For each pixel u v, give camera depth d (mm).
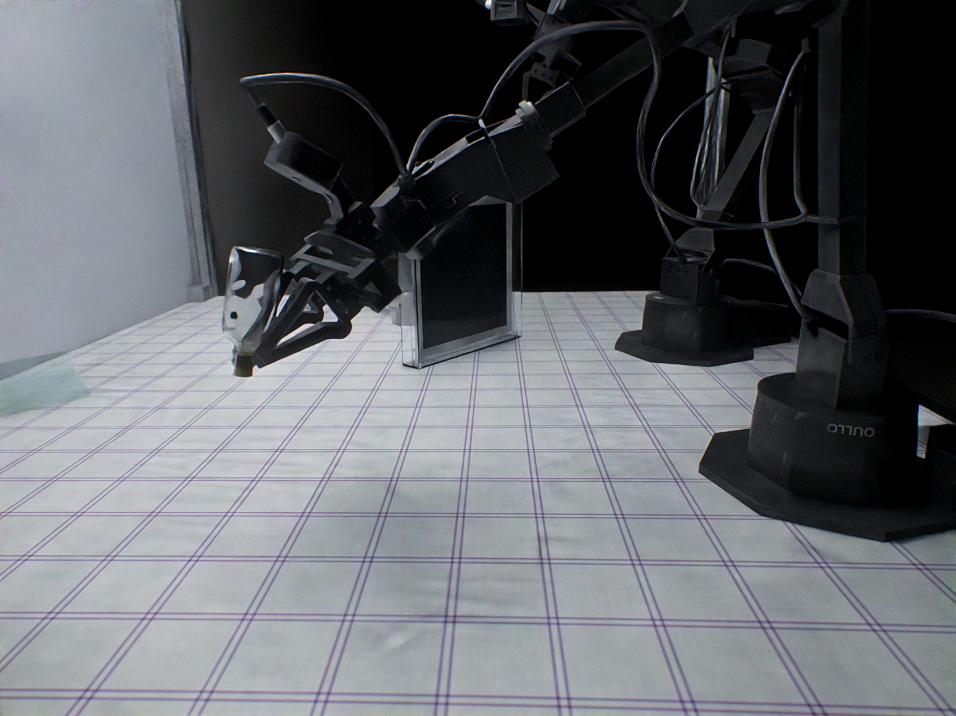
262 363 507
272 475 631
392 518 546
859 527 502
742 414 760
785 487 562
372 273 478
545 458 654
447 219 576
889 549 489
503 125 557
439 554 493
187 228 1528
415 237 534
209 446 703
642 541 505
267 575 472
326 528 533
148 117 1368
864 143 509
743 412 766
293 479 621
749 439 602
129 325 1289
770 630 406
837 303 533
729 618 417
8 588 466
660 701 353
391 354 1048
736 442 660
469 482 607
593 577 461
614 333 1152
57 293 1081
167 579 471
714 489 584
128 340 1179
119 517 559
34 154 1032
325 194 522
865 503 536
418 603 437
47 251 1058
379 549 501
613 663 381
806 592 441
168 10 1416
